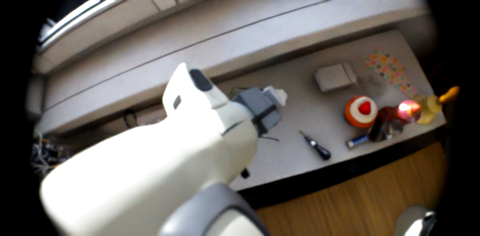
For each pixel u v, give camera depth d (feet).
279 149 1.575
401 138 1.415
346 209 1.750
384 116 1.405
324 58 1.700
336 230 1.719
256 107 0.749
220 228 0.363
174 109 0.685
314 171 4.274
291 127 1.602
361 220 1.698
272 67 1.769
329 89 1.475
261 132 0.736
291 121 1.614
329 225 1.743
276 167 1.544
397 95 1.501
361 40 1.678
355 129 1.503
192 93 0.606
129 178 0.332
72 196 0.272
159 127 0.474
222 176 0.501
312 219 1.786
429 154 1.708
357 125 1.372
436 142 1.717
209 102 0.589
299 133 1.578
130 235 0.296
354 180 1.802
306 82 1.675
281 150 1.570
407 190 1.676
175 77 0.671
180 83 0.650
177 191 0.379
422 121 1.383
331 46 1.831
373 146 1.445
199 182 0.429
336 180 3.448
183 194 0.388
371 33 1.759
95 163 0.327
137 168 0.350
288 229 1.802
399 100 1.488
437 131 2.110
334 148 1.499
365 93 1.557
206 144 0.487
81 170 0.309
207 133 0.501
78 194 0.278
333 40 1.734
